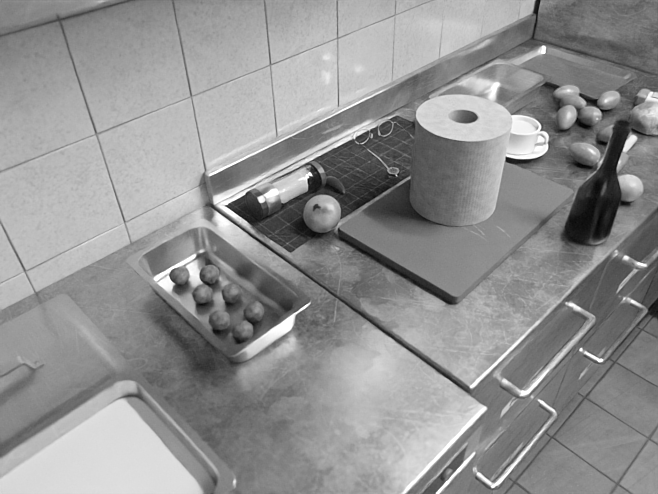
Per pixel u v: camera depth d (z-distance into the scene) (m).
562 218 1.252
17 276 1.087
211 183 1.279
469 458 0.977
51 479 0.798
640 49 1.762
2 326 1.052
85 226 1.137
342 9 1.348
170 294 1.018
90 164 1.084
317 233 1.232
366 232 1.203
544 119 1.573
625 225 1.230
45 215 1.069
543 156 1.436
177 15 1.069
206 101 1.200
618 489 1.700
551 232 1.218
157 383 0.954
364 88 1.531
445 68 1.707
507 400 1.176
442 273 1.107
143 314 1.069
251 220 1.270
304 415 0.902
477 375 0.951
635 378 1.988
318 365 0.973
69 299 1.099
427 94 1.698
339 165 1.425
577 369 1.574
